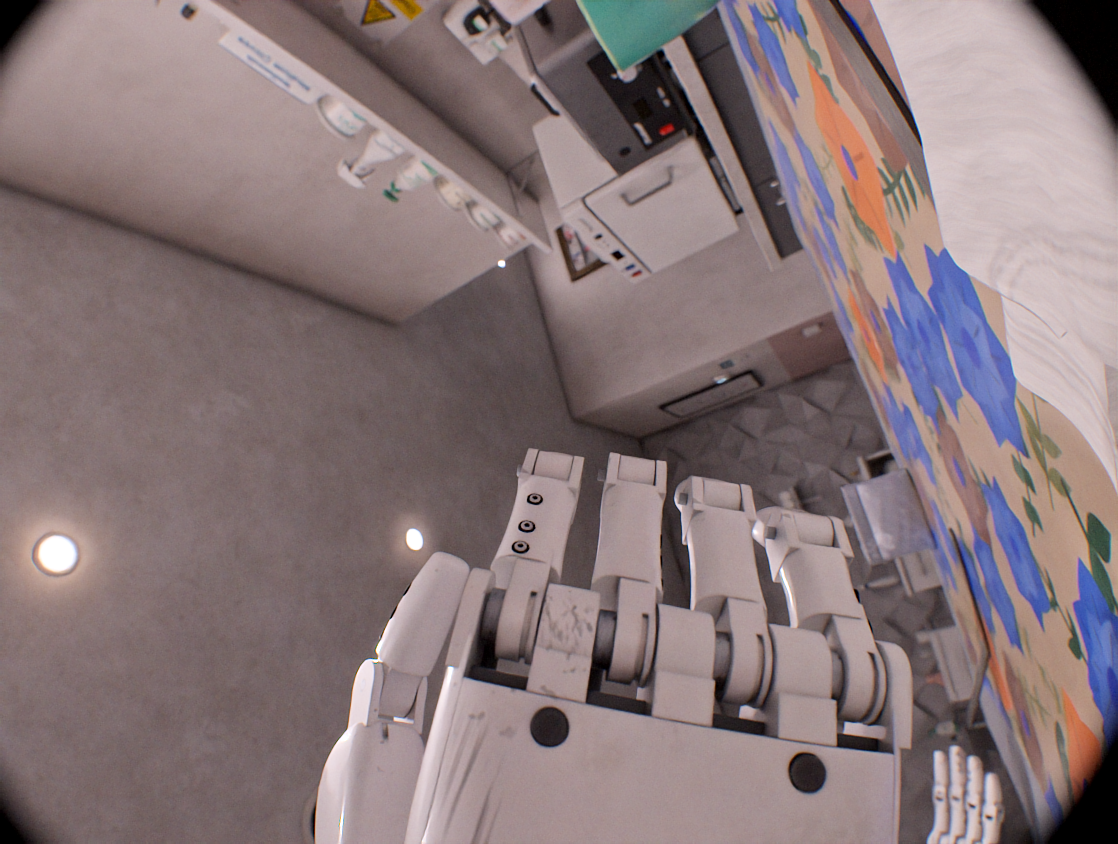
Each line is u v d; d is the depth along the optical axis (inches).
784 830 3.02
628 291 139.21
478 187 58.60
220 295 67.13
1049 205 3.35
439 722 3.56
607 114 38.31
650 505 4.95
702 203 53.73
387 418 85.14
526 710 3.43
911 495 26.49
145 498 51.59
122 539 48.47
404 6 44.66
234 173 56.69
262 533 61.13
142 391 54.85
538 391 132.67
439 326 106.53
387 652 5.05
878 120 7.88
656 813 3.10
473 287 123.80
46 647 40.14
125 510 49.59
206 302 65.06
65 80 40.78
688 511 5.19
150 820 41.36
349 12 43.86
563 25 33.25
